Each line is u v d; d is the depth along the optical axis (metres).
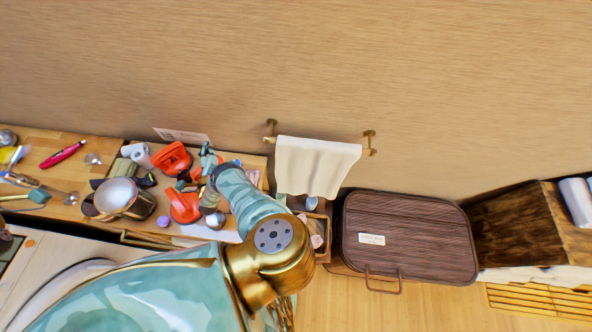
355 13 0.375
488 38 0.383
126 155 0.816
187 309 0.196
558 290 1.408
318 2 0.368
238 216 0.320
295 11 0.385
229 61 0.497
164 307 0.194
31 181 0.654
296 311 1.342
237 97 0.598
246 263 0.241
